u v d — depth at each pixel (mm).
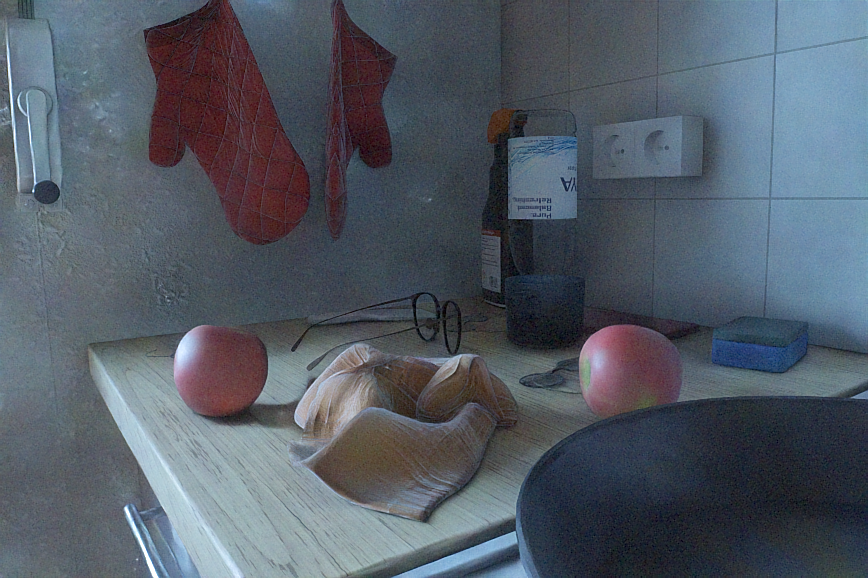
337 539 306
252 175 759
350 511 334
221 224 820
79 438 754
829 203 641
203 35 753
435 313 702
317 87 870
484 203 1045
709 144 746
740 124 712
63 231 723
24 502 728
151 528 736
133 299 772
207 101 779
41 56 648
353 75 870
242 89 752
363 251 935
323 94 876
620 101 845
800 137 658
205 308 820
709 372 578
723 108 726
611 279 887
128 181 755
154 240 778
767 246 700
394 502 335
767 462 326
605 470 296
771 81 677
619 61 840
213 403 465
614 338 428
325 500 346
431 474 364
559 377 573
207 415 477
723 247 744
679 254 794
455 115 996
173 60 733
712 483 321
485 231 948
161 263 785
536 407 493
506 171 908
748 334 581
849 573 255
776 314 698
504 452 408
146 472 458
